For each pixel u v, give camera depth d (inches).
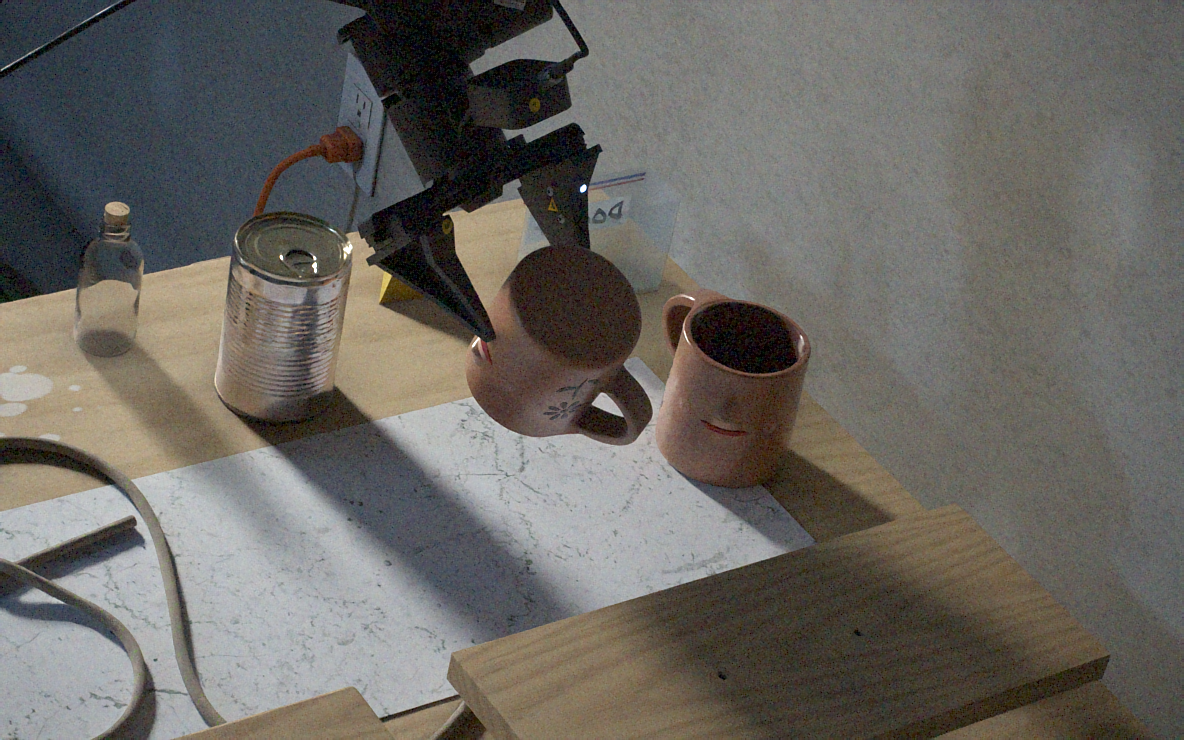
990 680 63.73
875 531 67.29
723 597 64.36
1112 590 75.46
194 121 115.25
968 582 66.39
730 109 85.17
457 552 68.16
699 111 86.49
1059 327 75.12
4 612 63.70
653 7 87.39
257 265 68.78
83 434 69.25
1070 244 74.14
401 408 72.35
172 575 65.27
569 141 69.35
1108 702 68.12
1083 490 75.62
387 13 65.23
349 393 72.46
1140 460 73.59
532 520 69.63
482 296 76.94
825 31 80.72
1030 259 75.53
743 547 70.27
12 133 131.13
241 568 66.31
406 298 76.15
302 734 58.46
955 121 76.90
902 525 67.66
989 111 75.70
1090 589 76.17
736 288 86.74
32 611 63.89
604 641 62.43
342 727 58.83
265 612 65.25
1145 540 74.03
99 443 69.08
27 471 67.77
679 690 61.60
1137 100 71.09
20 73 128.97
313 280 68.59
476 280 77.50
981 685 63.53
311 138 107.31
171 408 70.67
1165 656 74.28
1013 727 66.79
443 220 65.61
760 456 71.48
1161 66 70.17
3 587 64.35
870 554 66.56
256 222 70.26
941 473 80.38
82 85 123.61
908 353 80.53
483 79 65.09
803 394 75.99
